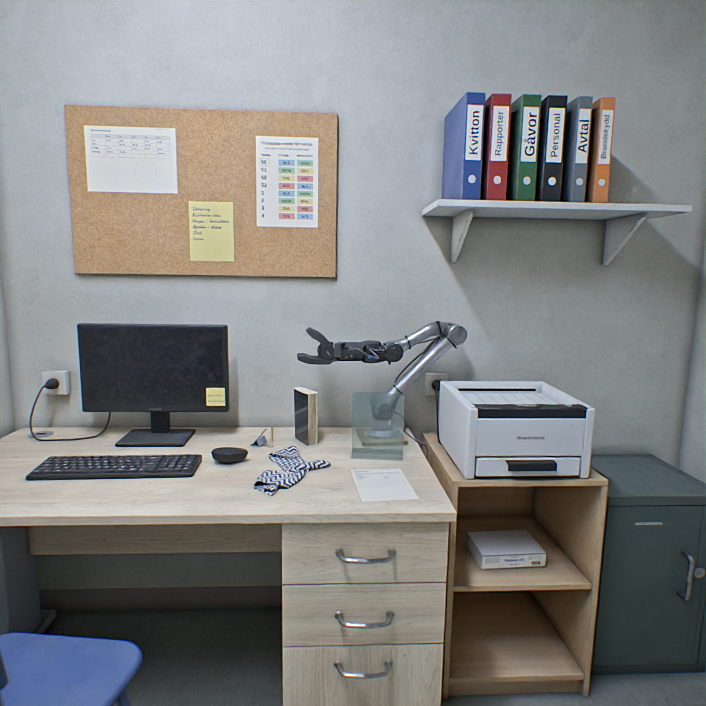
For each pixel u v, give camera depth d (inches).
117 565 76.29
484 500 77.20
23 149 67.07
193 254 69.51
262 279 71.16
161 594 77.32
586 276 73.46
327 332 72.73
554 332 74.45
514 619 71.92
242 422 74.04
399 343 67.14
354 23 66.88
